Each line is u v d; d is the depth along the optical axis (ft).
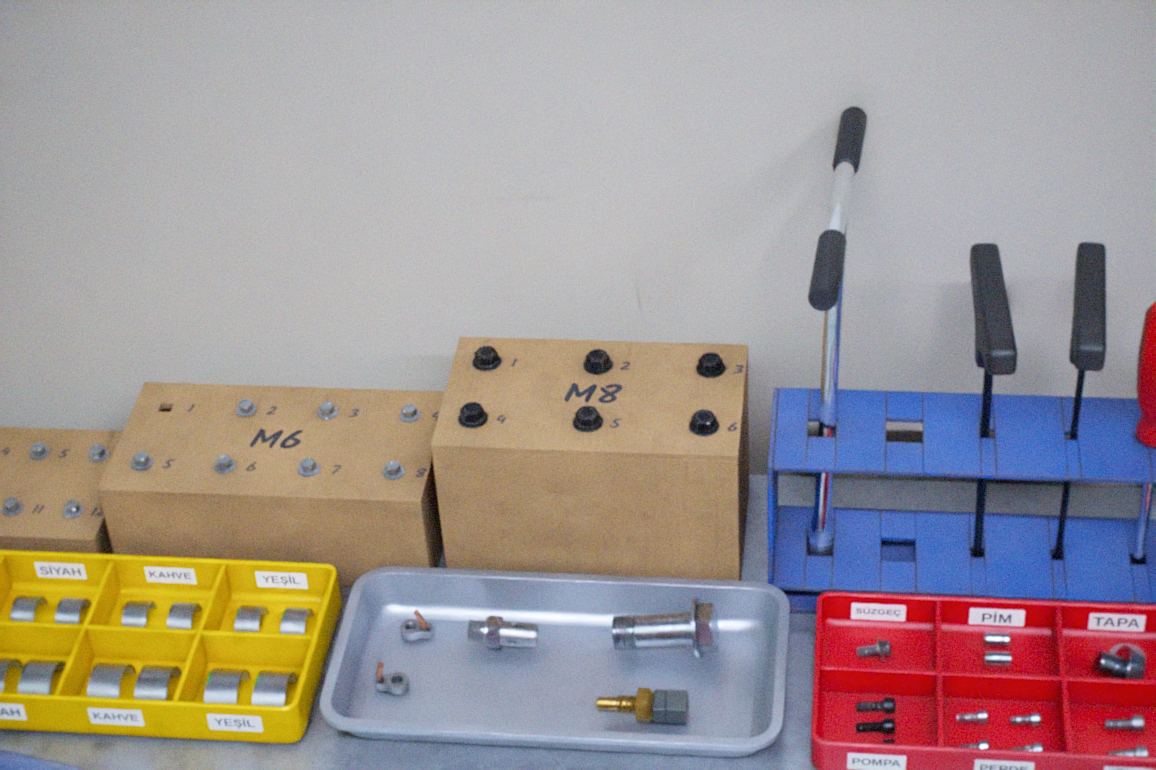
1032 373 4.199
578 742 3.728
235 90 4.005
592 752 3.802
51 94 4.057
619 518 3.975
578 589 4.038
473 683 3.945
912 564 4.037
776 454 3.856
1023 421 3.893
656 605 4.031
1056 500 4.258
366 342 4.343
